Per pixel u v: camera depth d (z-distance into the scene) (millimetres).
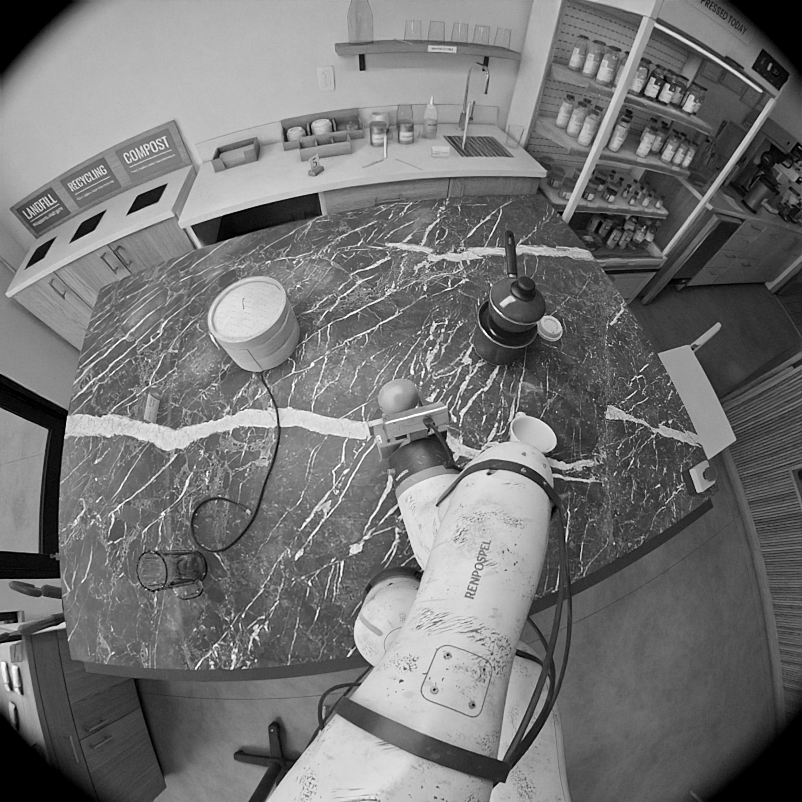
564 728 941
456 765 95
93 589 511
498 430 719
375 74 995
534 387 767
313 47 828
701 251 1593
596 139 822
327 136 1055
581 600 1224
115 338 818
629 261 1469
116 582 529
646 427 725
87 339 819
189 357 787
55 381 1261
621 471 677
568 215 1142
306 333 820
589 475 674
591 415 737
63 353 1344
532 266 948
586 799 720
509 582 199
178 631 503
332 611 553
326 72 939
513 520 238
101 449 666
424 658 156
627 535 611
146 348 800
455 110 1203
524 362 796
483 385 766
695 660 1005
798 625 781
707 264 1755
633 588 1228
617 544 604
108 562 547
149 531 592
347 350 799
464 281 906
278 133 1132
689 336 1903
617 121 1162
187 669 467
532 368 789
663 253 1483
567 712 980
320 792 83
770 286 2295
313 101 1050
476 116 1243
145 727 791
